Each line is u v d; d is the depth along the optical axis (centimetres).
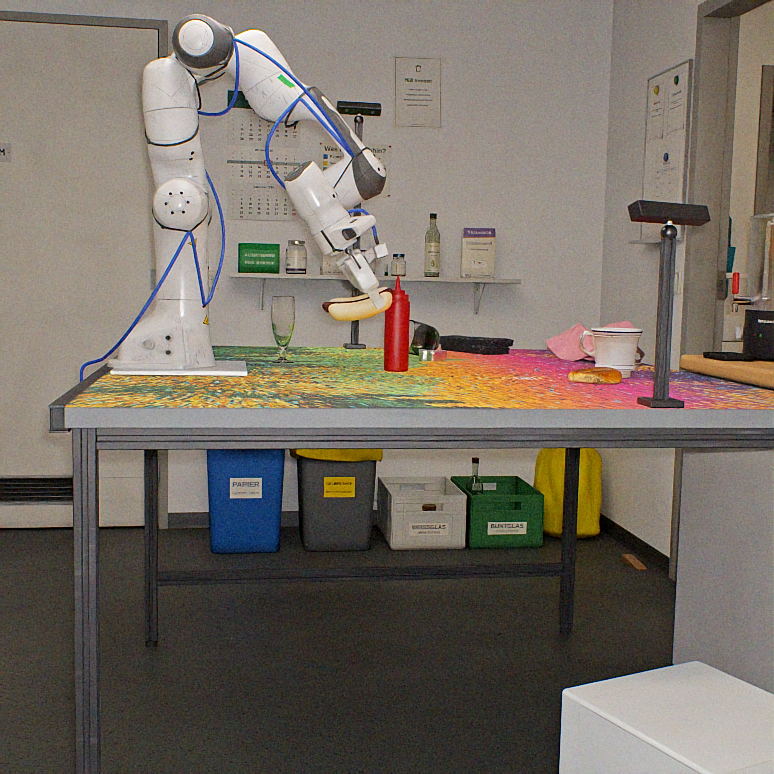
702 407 174.4
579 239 453.5
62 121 414.6
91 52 413.6
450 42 435.9
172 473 437.3
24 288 419.2
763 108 458.7
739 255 465.6
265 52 210.4
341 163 213.1
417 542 411.7
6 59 409.0
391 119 435.6
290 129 429.2
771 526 219.2
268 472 398.3
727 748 138.9
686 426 172.1
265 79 210.1
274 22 424.2
